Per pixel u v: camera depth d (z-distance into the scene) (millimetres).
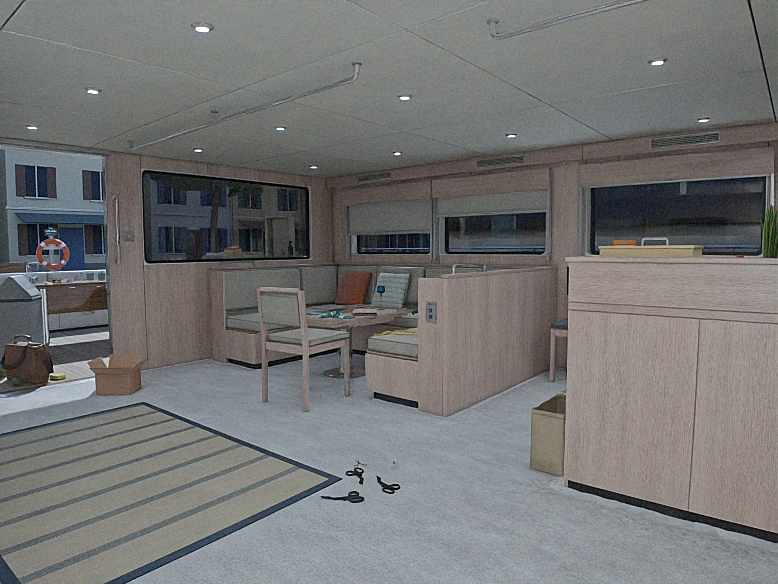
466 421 3179
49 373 4158
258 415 3321
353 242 6121
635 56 2237
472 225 7476
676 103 2964
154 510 2064
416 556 1762
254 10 1797
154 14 1798
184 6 1747
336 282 6033
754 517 1773
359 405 3532
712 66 2331
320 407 3491
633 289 2010
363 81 2609
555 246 4512
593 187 4231
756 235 5305
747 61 2248
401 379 3463
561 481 2320
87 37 1967
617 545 1795
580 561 1708
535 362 4245
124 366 3972
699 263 1847
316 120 3397
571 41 2086
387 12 1832
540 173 4491
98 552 1753
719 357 1827
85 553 1743
